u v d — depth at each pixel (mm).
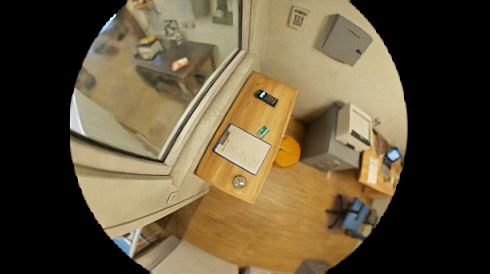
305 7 548
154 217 426
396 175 783
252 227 1347
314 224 1305
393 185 735
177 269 646
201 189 1192
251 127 851
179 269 660
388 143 964
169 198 536
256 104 913
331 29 559
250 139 818
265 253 1184
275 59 1143
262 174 745
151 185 375
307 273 779
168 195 534
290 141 1350
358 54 551
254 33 664
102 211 157
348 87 919
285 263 1086
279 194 1502
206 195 1504
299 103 1552
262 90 927
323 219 1318
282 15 696
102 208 159
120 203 229
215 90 659
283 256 1143
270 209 1433
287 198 1477
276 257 1145
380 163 884
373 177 838
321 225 1285
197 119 615
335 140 1026
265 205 1455
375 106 833
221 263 1053
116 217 209
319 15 547
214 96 682
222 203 1469
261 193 1514
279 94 946
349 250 972
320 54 834
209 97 634
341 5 374
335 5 404
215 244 1247
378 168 867
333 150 992
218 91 704
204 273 754
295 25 705
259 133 835
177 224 1332
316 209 1389
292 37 837
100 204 154
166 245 975
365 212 900
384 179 784
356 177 1503
